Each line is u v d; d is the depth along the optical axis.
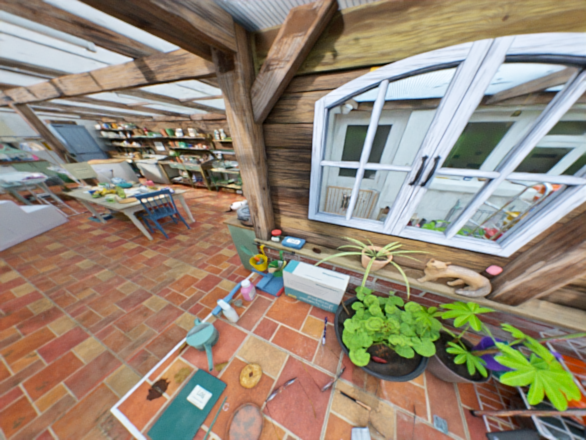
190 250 2.287
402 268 0.893
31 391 1.029
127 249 2.292
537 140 0.429
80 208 3.508
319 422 0.602
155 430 0.573
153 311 1.499
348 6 0.430
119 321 1.416
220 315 0.948
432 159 0.536
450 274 0.714
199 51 0.518
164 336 1.316
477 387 0.691
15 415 0.941
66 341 1.277
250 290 0.979
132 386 1.054
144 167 5.030
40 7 0.794
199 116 3.875
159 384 0.687
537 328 0.705
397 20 0.414
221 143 4.140
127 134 5.099
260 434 0.570
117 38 1.018
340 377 0.715
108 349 1.234
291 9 0.441
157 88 2.081
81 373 1.108
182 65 1.015
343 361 0.765
